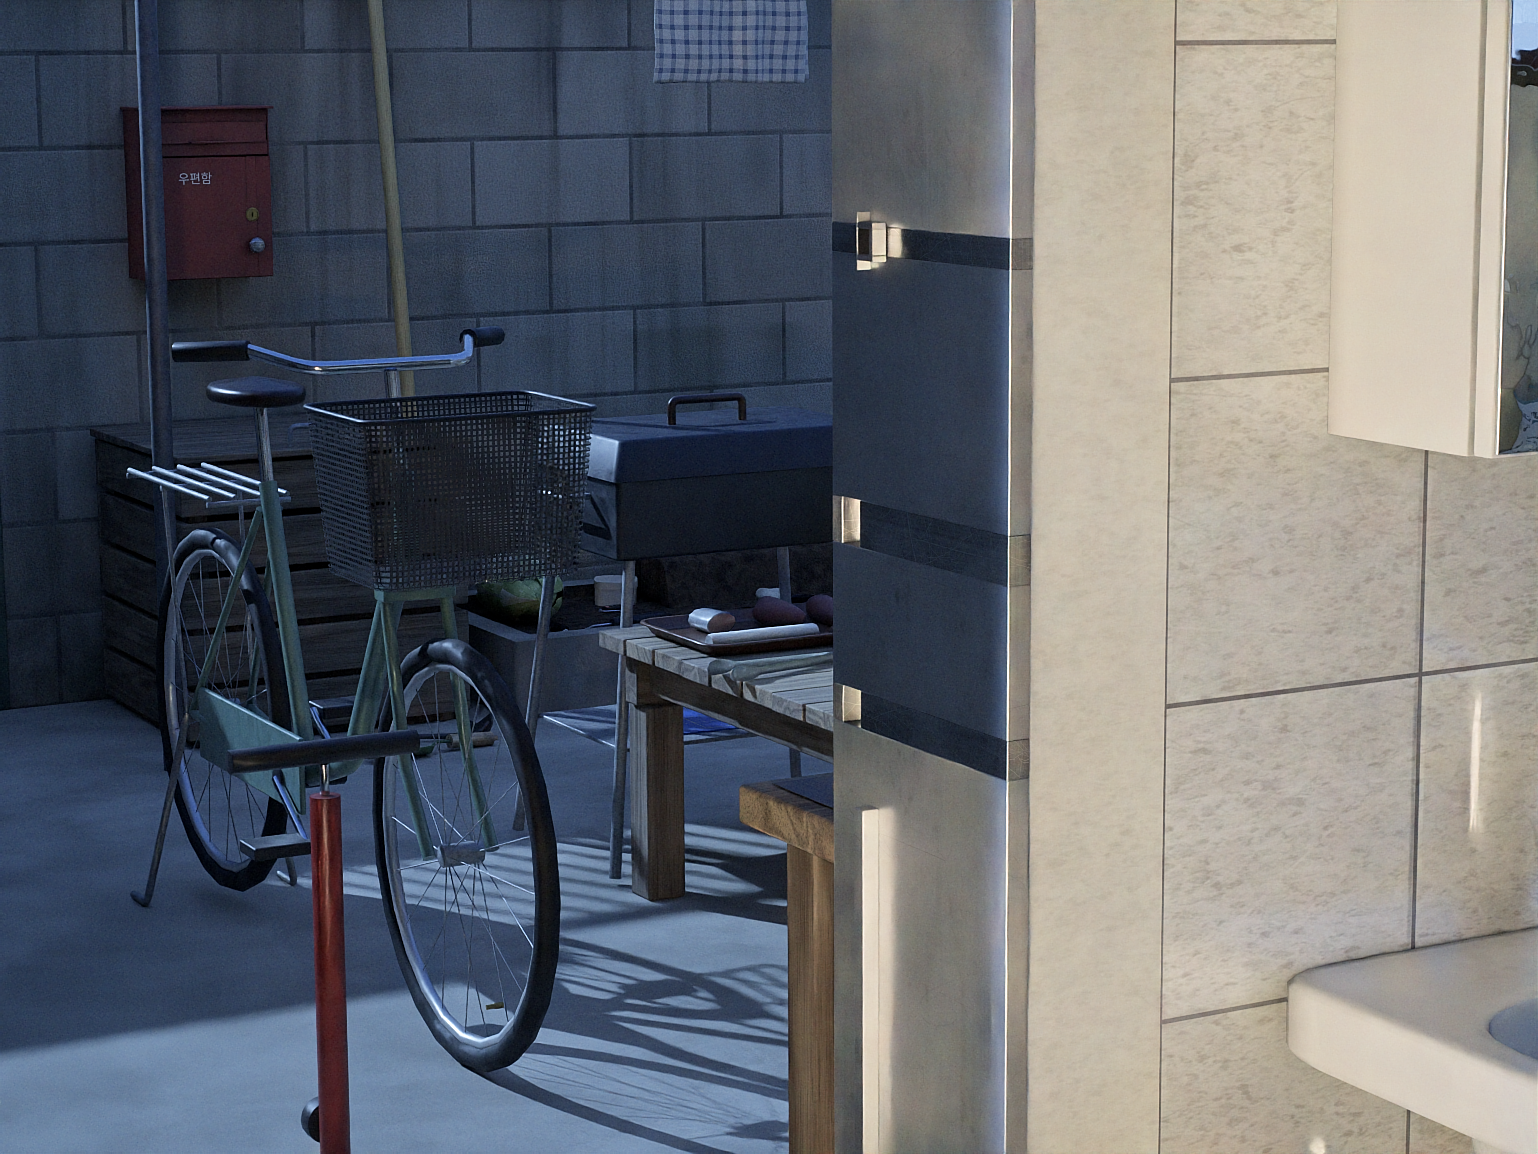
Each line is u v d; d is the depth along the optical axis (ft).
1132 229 6.251
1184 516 6.408
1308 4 6.378
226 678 21.508
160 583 20.674
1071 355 6.223
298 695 16.401
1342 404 6.499
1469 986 6.569
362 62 23.436
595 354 24.672
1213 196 6.332
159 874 18.302
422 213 23.826
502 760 21.136
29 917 17.421
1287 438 6.505
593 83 24.345
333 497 14.592
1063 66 6.122
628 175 24.594
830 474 18.431
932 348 6.384
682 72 21.721
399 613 15.236
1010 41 6.047
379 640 15.295
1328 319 6.512
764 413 19.031
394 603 15.161
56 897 17.824
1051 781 6.343
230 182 22.620
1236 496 6.463
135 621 22.299
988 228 6.168
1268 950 6.668
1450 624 6.782
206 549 17.447
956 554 6.370
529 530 14.271
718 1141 13.819
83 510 22.901
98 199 22.638
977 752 6.363
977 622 6.322
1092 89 6.161
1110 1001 6.489
